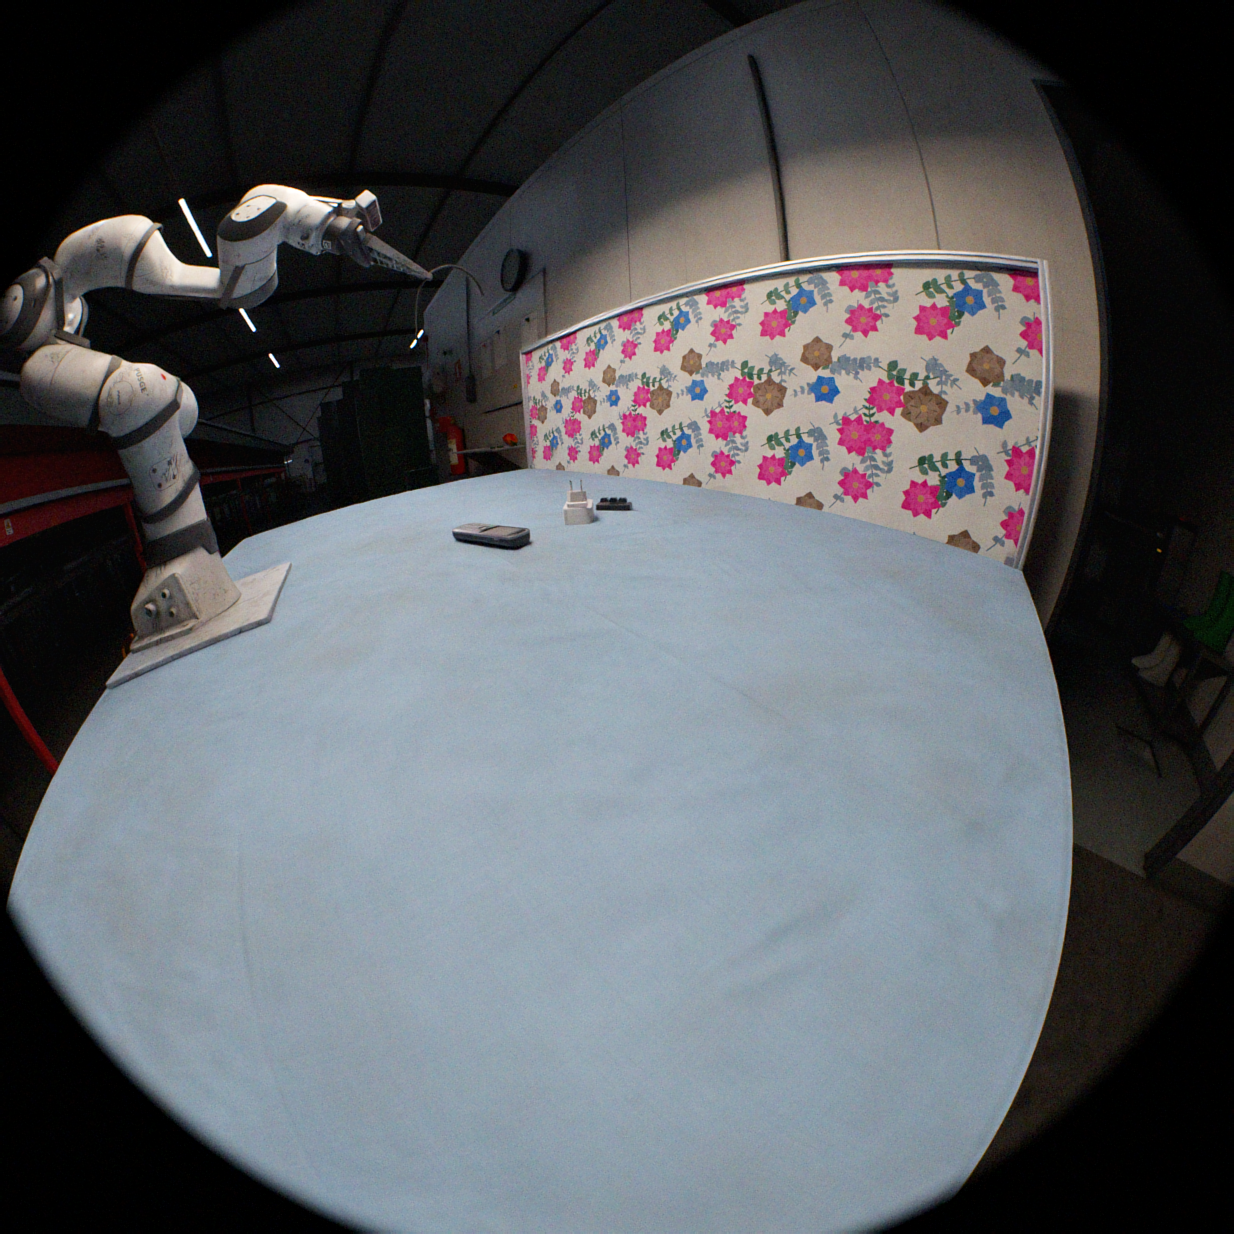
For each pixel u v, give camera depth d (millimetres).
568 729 219
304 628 339
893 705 213
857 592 374
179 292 180
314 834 134
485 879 130
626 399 1087
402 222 4223
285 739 191
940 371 444
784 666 265
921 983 64
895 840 128
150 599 266
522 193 1412
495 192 3800
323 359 11097
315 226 250
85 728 121
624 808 168
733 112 522
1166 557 671
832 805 155
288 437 12237
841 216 560
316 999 61
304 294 5239
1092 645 1203
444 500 1027
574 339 1166
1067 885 63
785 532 588
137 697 190
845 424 635
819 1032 62
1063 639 1328
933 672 237
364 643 311
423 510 912
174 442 247
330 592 431
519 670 275
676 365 900
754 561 466
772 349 687
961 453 473
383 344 11836
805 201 600
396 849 138
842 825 143
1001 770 141
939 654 256
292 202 206
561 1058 63
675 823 158
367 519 894
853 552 497
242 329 5511
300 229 242
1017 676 211
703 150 685
